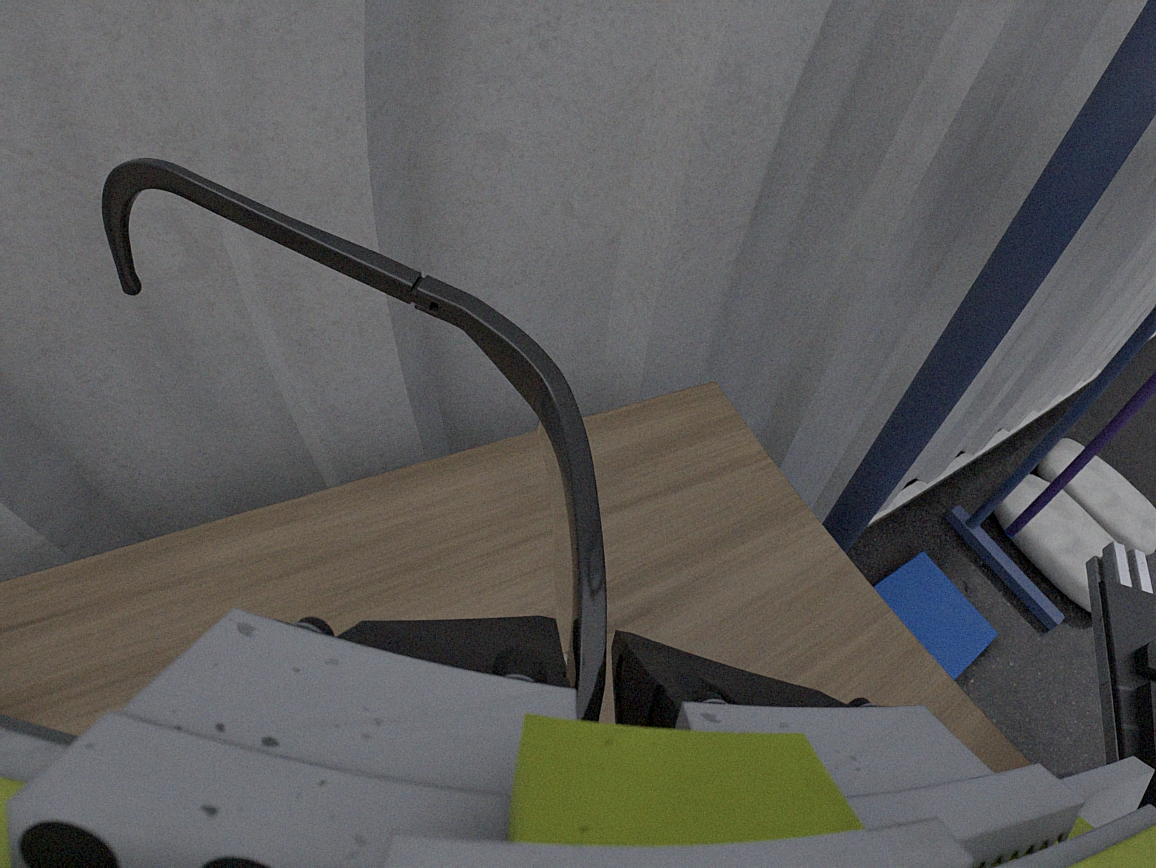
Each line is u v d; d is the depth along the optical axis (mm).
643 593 209
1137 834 52
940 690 236
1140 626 272
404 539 168
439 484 193
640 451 262
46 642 59
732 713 63
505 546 192
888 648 243
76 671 62
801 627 232
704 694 70
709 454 282
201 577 107
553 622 97
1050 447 1213
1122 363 1067
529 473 221
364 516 164
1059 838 60
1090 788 81
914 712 80
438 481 193
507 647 66
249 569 121
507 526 198
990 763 215
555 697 51
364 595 144
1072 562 1377
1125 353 1056
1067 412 1170
